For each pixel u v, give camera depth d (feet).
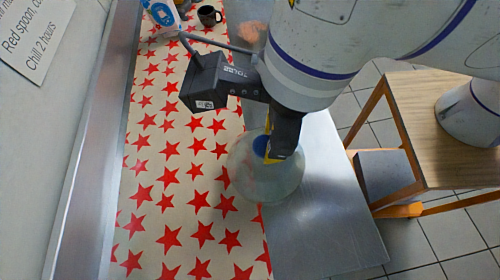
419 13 0.437
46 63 1.328
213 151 1.673
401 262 3.690
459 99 1.878
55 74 1.397
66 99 1.446
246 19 2.446
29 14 1.269
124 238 1.407
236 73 0.799
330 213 1.405
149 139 1.761
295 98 0.684
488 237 3.772
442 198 4.144
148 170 1.631
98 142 1.555
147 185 1.574
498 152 1.870
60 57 1.464
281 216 1.418
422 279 3.554
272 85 0.706
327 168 1.552
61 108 1.392
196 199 1.500
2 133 1.023
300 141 1.668
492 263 3.584
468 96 1.790
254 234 1.373
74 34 1.636
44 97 1.287
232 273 1.267
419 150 1.929
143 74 2.130
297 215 1.414
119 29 2.155
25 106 1.163
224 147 1.682
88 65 1.725
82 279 1.201
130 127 1.835
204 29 2.406
